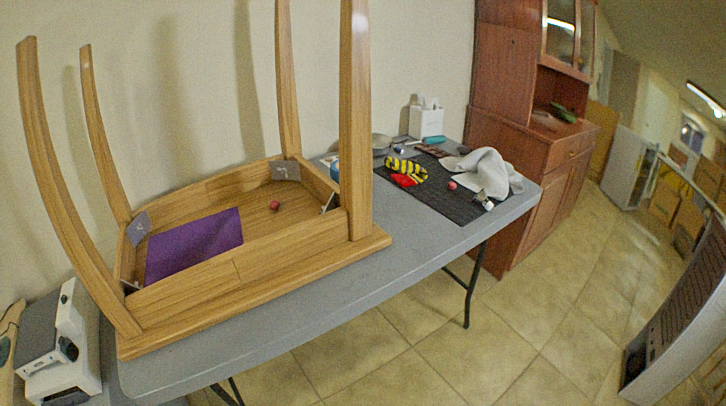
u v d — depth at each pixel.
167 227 0.624
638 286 1.339
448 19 0.907
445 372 1.107
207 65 0.594
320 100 0.863
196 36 0.520
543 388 0.973
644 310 1.167
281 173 0.720
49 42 0.181
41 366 0.267
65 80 0.304
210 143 0.733
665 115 3.143
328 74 0.822
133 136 0.564
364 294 0.506
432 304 1.394
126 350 0.351
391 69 0.932
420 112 0.995
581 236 1.794
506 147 1.163
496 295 1.418
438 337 1.246
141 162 0.620
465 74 1.138
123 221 0.531
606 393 0.844
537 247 1.705
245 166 0.701
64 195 0.214
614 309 1.235
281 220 0.637
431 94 1.101
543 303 1.350
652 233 1.837
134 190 0.643
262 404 0.985
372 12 0.751
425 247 0.599
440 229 0.644
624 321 1.149
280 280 0.502
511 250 1.353
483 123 1.216
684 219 1.583
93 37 0.300
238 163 0.824
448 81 1.109
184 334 0.410
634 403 0.719
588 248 1.685
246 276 0.483
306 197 0.708
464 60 1.085
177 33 0.479
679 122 3.226
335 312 0.478
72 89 0.340
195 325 0.418
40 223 0.416
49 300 0.394
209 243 0.565
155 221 0.607
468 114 1.267
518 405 0.935
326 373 1.117
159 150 0.641
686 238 1.396
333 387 1.067
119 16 0.320
